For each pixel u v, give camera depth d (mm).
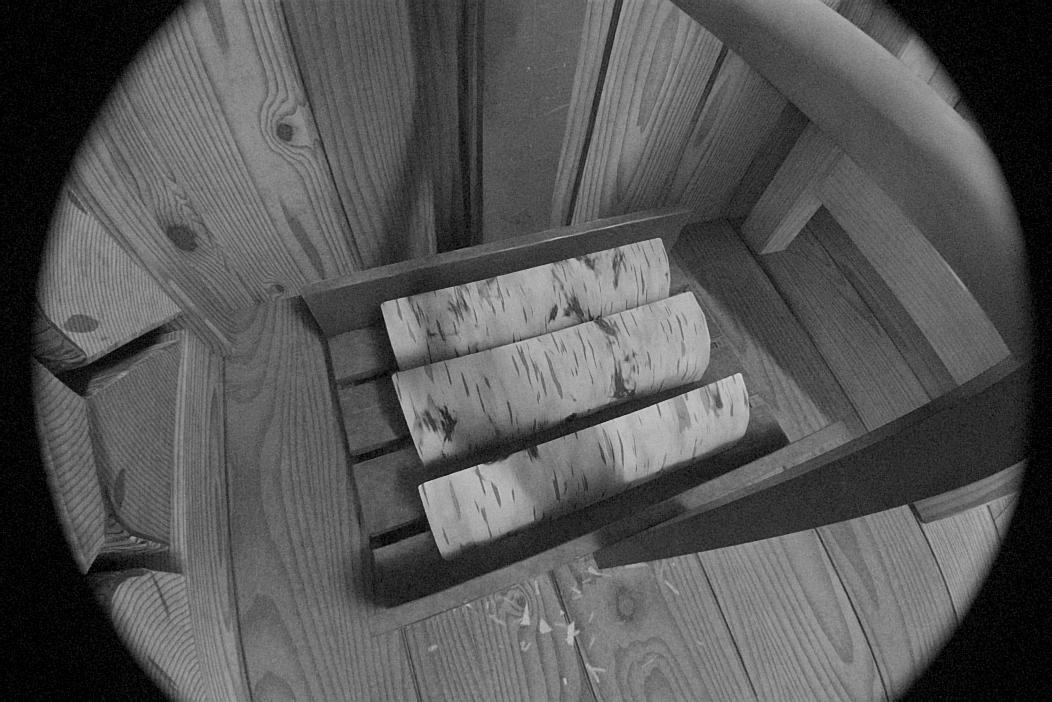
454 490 325
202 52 260
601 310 460
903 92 87
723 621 386
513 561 362
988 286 80
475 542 344
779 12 106
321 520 393
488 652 356
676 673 359
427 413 358
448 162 419
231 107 303
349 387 460
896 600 401
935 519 428
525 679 348
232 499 392
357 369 432
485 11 247
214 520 363
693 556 411
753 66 125
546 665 355
